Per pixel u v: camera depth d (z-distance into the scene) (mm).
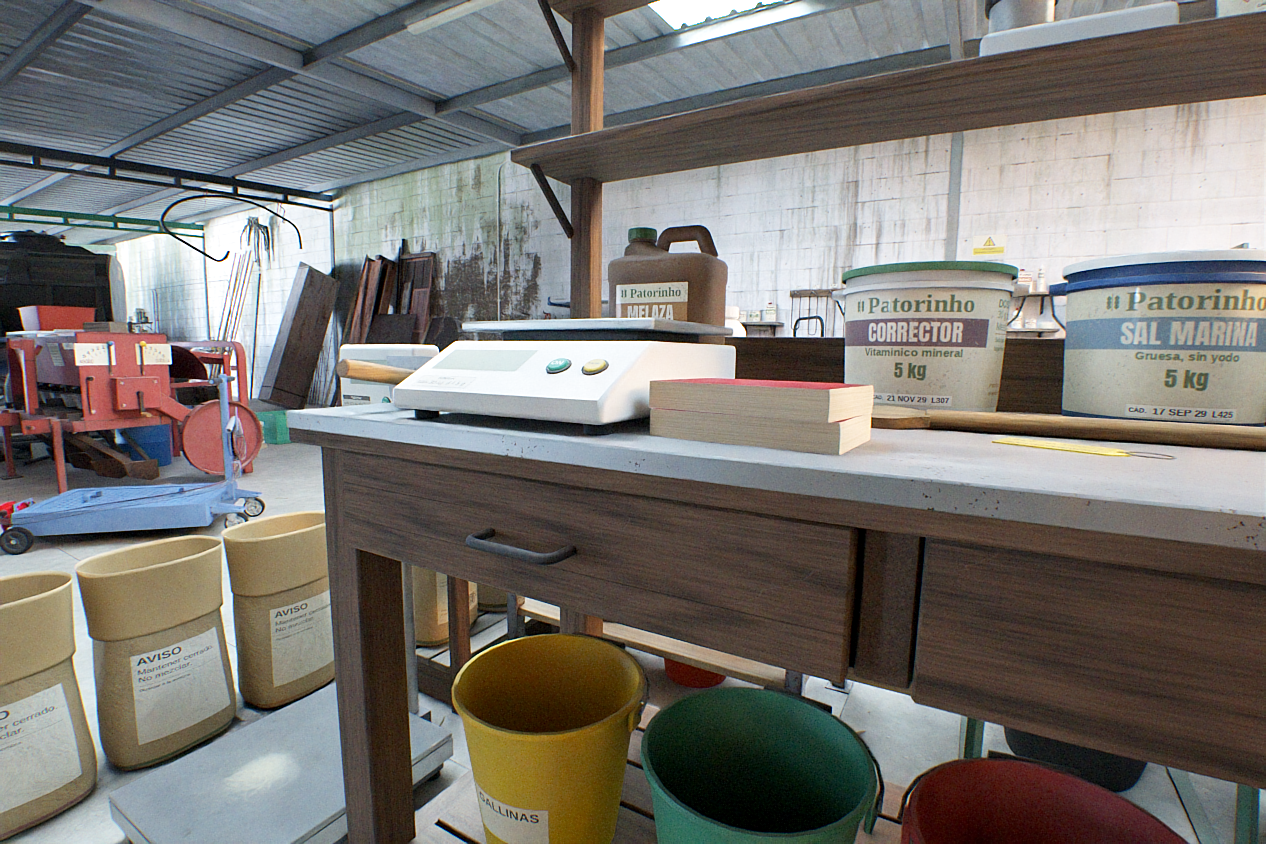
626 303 969
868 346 742
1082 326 656
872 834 870
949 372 692
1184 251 559
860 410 517
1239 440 512
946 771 665
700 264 911
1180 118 4314
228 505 2988
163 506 2777
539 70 5367
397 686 816
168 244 12581
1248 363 559
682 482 470
